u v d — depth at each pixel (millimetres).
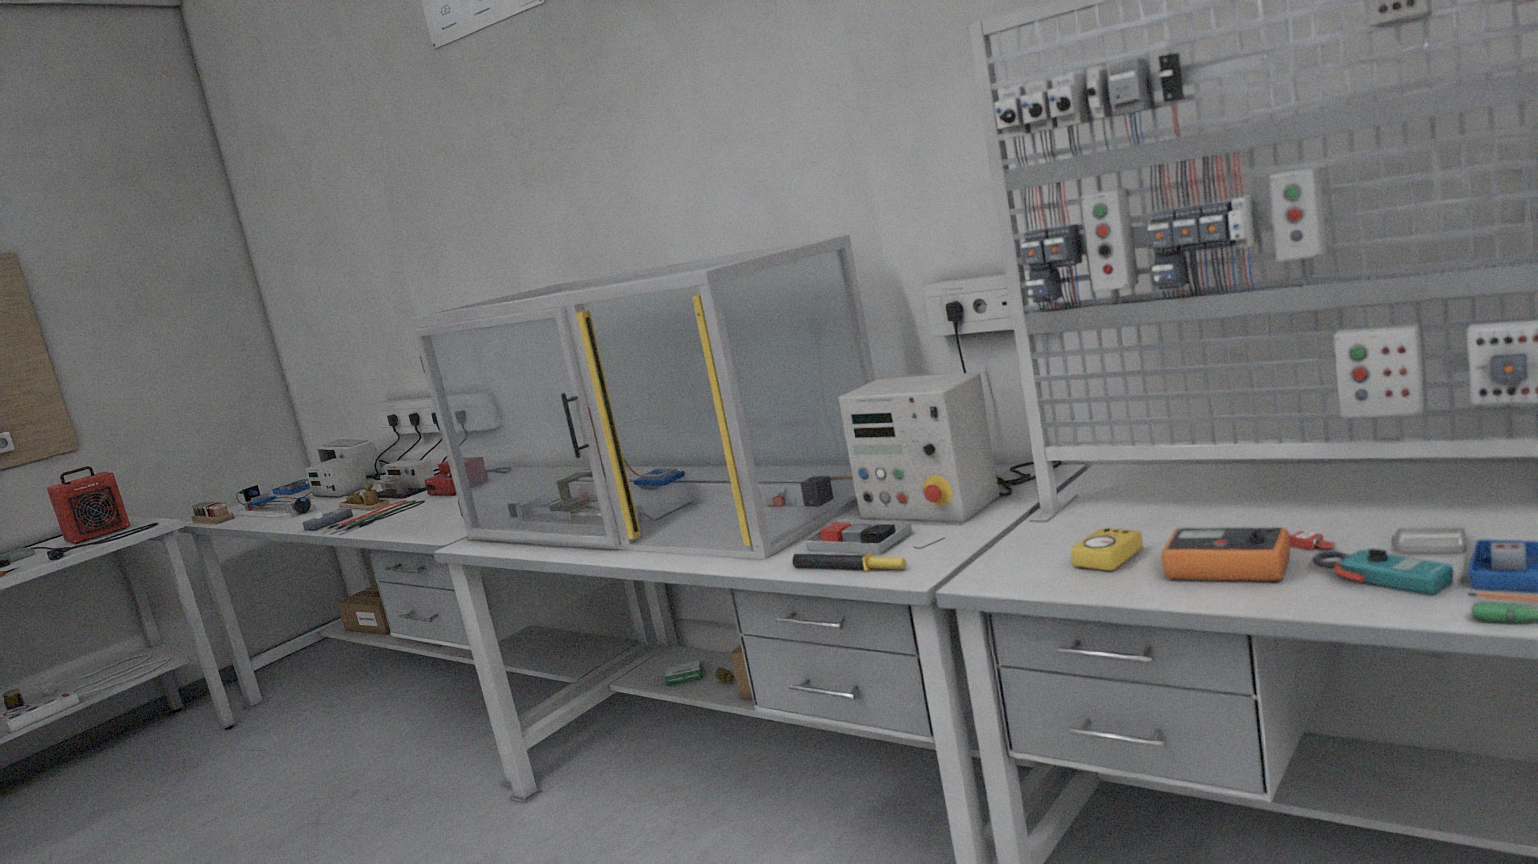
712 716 3490
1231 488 2257
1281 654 1856
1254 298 1911
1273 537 1800
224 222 4744
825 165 2879
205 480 4655
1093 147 2050
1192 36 1891
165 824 3478
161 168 4541
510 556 2831
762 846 2722
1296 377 1949
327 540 3493
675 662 3520
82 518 3958
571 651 3794
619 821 2970
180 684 4551
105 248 4365
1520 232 2001
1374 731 2421
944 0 2553
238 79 4488
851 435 2500
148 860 3261
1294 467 2308
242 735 4091
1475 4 1636
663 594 3652
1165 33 1920
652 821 2938
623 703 3718
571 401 2587
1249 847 2351
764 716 3049
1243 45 2196
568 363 2584
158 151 4533
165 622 4511
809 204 2945
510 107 3546
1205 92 1904
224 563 4709
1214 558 1800
